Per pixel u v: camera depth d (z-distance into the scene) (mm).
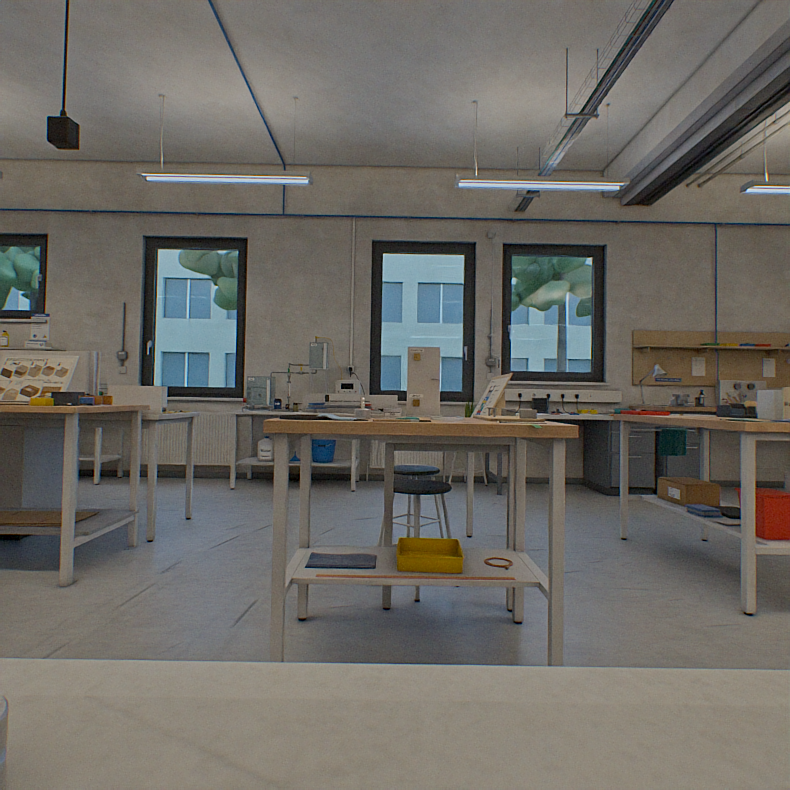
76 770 165
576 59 3953
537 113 4702
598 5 3412
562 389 5772
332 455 5338
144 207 5804
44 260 5830
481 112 4702
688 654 1872
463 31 3675
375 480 5719
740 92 3837
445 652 1855
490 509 4317
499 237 5817
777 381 5770
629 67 4036
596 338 5840
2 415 3078
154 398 3230
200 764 168
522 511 2109
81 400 2556
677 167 4869
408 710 200
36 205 5797
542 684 220
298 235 5804
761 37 3337
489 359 5739
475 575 1807
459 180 4458
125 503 4299
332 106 4648
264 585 2483
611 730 190
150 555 2916
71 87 4430
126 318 5767
